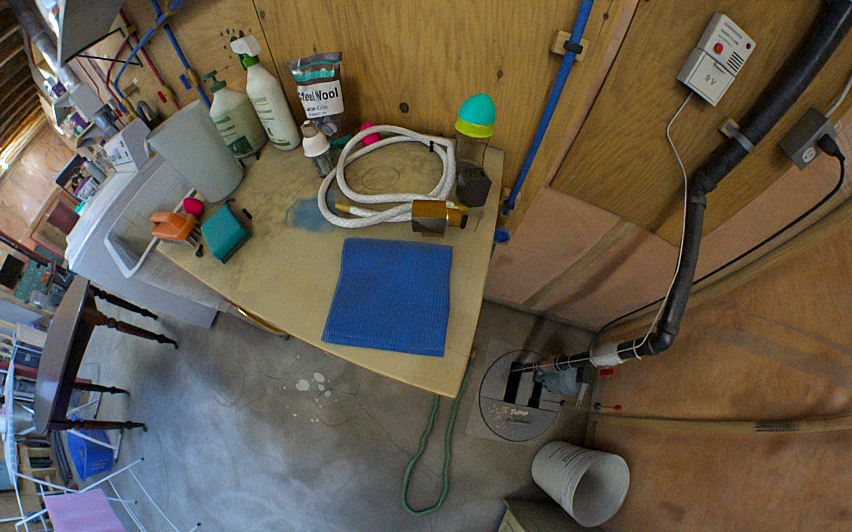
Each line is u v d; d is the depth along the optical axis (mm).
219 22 215
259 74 272
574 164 369
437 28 237
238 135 384
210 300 582
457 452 828
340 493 729
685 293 240
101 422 415
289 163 410
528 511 579
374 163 390
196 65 311
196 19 191
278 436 841
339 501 709
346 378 993
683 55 99
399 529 648
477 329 1094
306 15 231
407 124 434
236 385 944
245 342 1059
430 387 222
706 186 195
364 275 278
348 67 333
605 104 239
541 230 602
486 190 300
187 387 903
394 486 756
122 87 315
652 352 286
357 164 391
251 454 779
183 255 311
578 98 256
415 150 407
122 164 487
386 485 758
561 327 1077
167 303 755
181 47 248
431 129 429
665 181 279
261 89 289
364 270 280
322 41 283
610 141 289
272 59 320
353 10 224
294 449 818
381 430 882
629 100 210
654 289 560
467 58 272
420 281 265
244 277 285
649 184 307
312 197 354
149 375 896
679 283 252
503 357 1021
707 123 144
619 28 132
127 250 462
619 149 291
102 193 470
